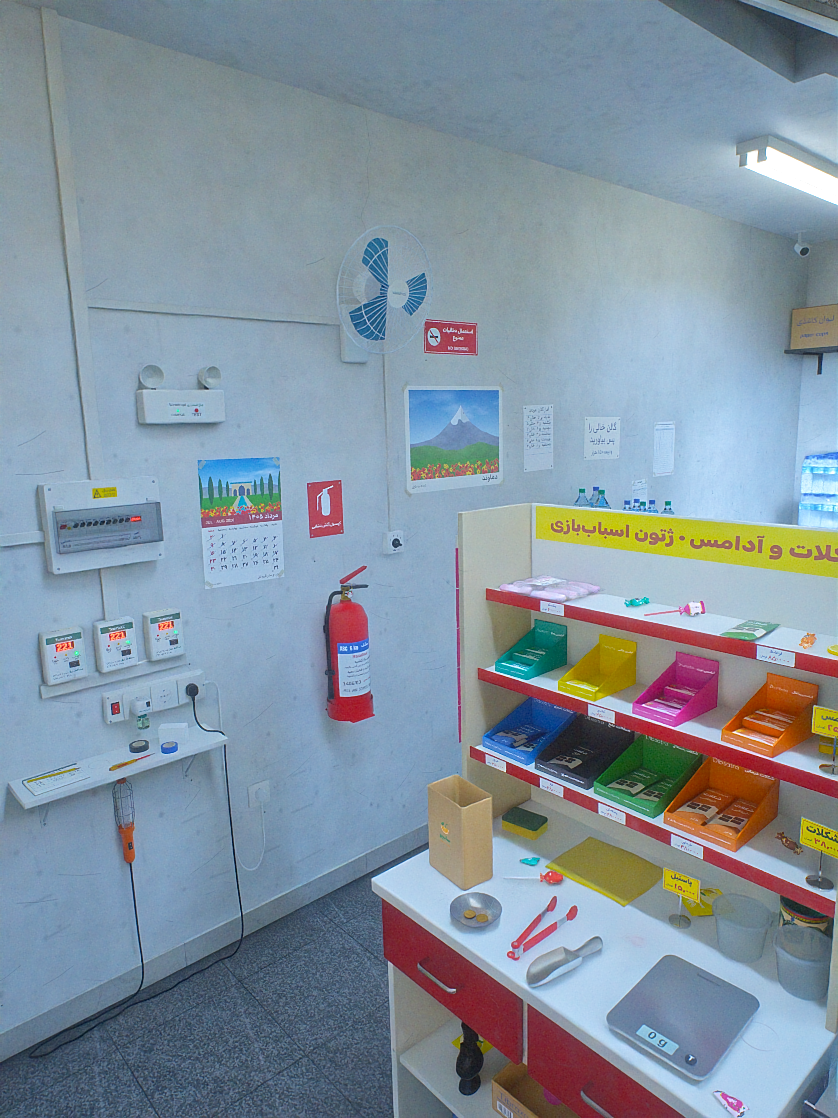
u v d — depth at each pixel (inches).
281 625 106.29
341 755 116.30
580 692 62.32
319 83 96.82
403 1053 68.59
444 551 125.49
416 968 62.36
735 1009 48.69
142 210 87.05
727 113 110.25
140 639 93.08
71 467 85.36
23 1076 85.76
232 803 104.56
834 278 197.11
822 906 47.29
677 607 61.67
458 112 107.27
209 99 90.58
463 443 125.25
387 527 116.81
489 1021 56.19
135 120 85.36
